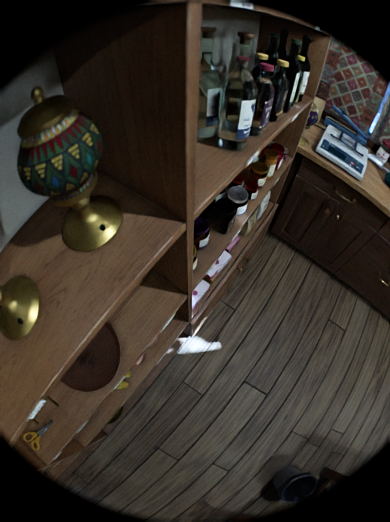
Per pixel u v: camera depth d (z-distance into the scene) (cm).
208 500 95.4
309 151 106.3
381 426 111.1
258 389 136.5
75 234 38.8
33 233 41.0
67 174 24.2
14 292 32.5
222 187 47.7
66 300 35.3
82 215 37.9
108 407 90.1
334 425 119.4
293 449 113.9
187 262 56.0
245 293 165.1
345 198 108.9
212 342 150.9
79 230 38.7
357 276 147.2
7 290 32.7
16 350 30.5
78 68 24.1
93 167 27.7
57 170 23.0
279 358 145.1
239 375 140.3
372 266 130.4
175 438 119.9
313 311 159.7
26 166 21.5
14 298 31.7
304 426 121.8
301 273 172.9
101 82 25.1
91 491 90.5
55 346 31.8
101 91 26.8
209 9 36.9
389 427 108.5
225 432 122.6
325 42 47.9
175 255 57.3
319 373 139.1
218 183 47.0
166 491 98.8
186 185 34.2
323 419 122.8
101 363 65.3
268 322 156.1
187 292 74.0
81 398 59.5
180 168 31.8
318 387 135.3
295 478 83.7
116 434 118.1
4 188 32.7
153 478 103.8
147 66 19.7
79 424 55.2
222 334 152.2
